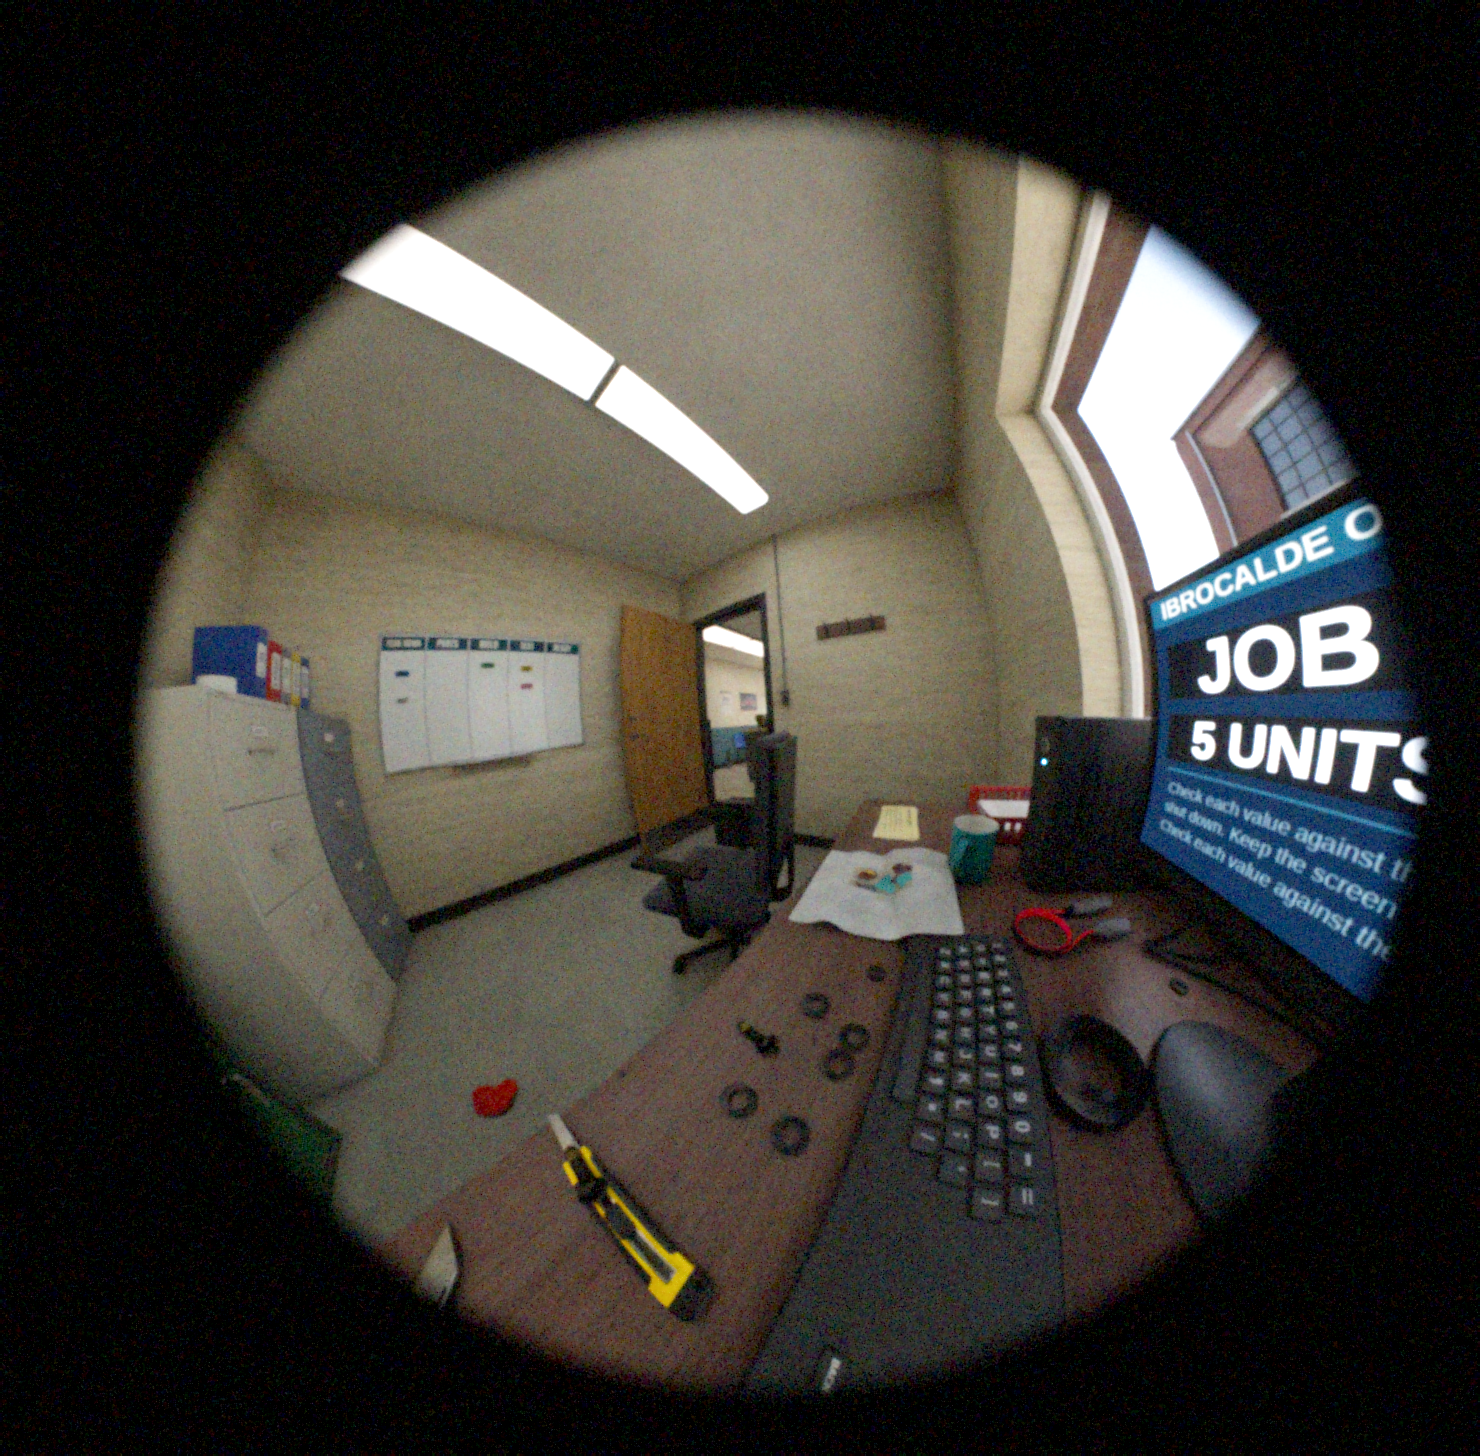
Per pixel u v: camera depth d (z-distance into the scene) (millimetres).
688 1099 84
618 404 403
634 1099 75
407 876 495
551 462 568
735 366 366
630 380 317
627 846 1981
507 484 542
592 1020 502
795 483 1150
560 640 1411
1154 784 100
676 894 596
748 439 786
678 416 558
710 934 1068
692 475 996
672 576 2185
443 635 685
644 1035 502
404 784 554
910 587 1326
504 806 1121
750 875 877
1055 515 319
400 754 533
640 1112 67
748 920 650
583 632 1574
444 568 575
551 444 471
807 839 2000
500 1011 375
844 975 209
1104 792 178
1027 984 126
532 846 1268
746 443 812
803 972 220
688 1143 52
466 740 897
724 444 802
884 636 1484
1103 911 148
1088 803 193
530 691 1265
